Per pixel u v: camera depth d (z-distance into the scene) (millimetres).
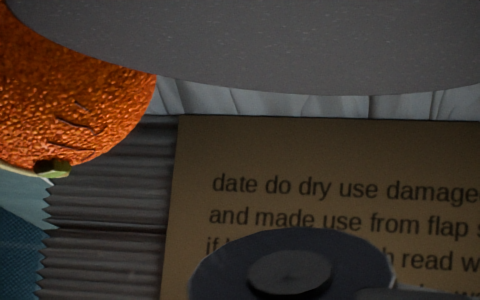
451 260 338
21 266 1015
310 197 353
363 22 180
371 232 346
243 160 361
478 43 184
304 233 94
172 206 365
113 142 239
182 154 367
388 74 207
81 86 226
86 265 372
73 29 198
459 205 340
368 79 211
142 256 367
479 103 324
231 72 215
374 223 346
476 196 339
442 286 337
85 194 377
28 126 226
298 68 208
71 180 378
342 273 89
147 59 212
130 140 375
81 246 375
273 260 90
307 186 354
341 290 87
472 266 336
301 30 187
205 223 361
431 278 338
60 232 377
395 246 343
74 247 376
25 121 226
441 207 341
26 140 229
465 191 340
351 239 93
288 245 93
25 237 1019
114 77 229
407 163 346
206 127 366
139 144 375
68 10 188
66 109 226
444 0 166
